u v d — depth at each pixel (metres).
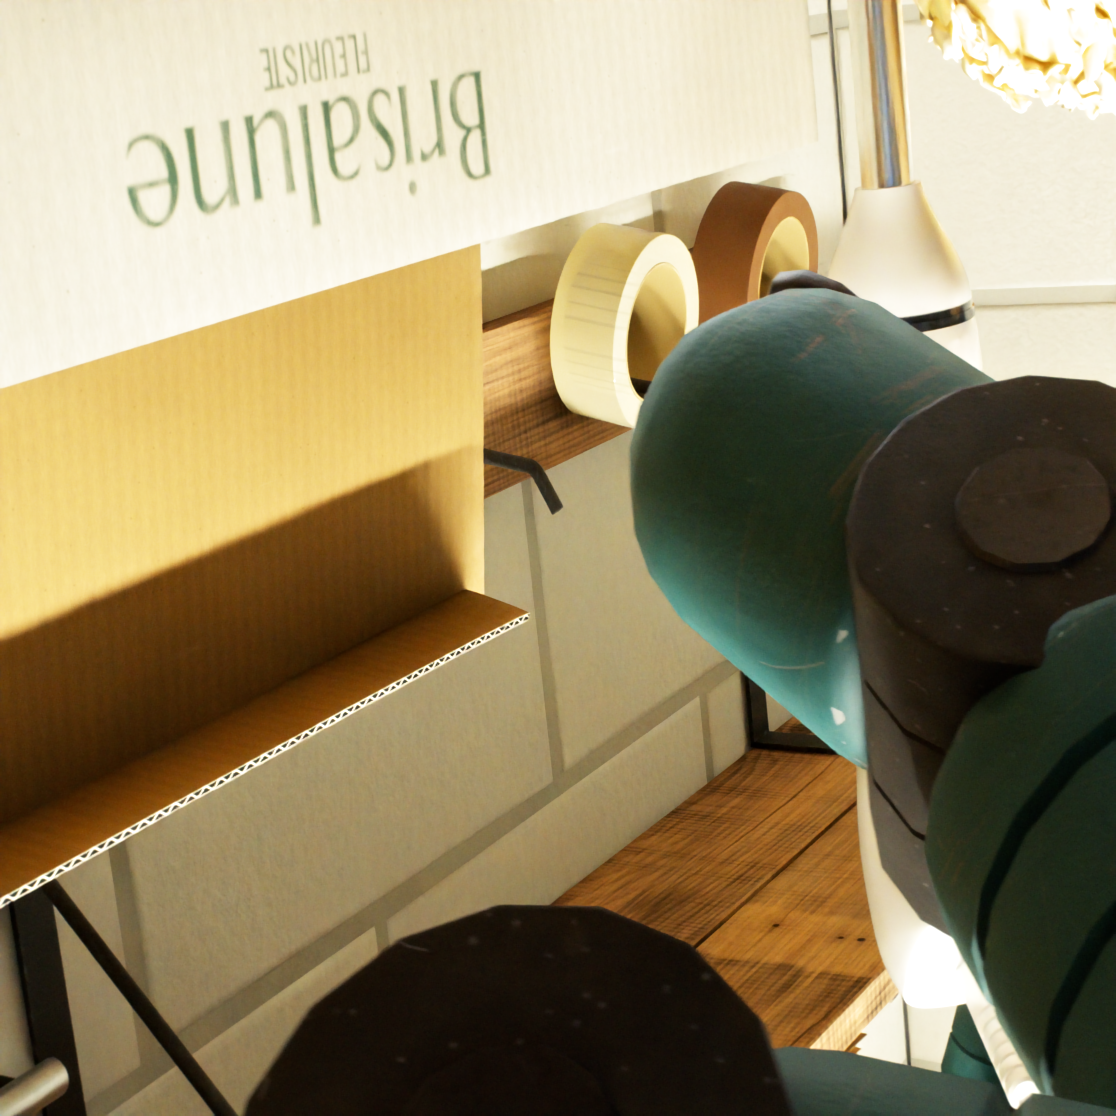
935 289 0.642
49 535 0.735
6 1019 1.075
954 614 0.172
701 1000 0.107
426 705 1.359
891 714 0.181
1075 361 1.755
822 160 1.797
